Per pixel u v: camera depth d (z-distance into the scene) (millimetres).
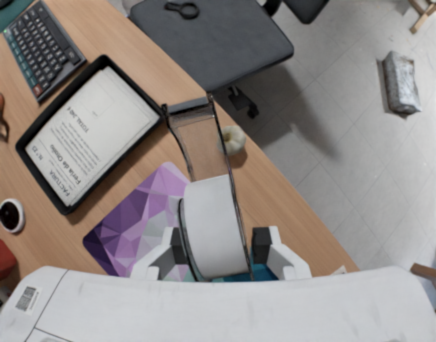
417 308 72
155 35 728
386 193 1192
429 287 1163
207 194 139
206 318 85
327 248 407
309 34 1244
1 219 365
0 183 390
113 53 418
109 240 389
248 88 1200
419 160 1220
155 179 400
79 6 424
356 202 1180
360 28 1271
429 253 1179
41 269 102
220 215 130
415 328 65
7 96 403
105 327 80
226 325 82
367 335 69
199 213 133
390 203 1189
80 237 391
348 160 1195
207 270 133
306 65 1225
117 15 425
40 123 389
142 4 740
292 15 1250
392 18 1301
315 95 1214
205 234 128
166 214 396
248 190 409
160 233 394
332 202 1175
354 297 85
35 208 391
